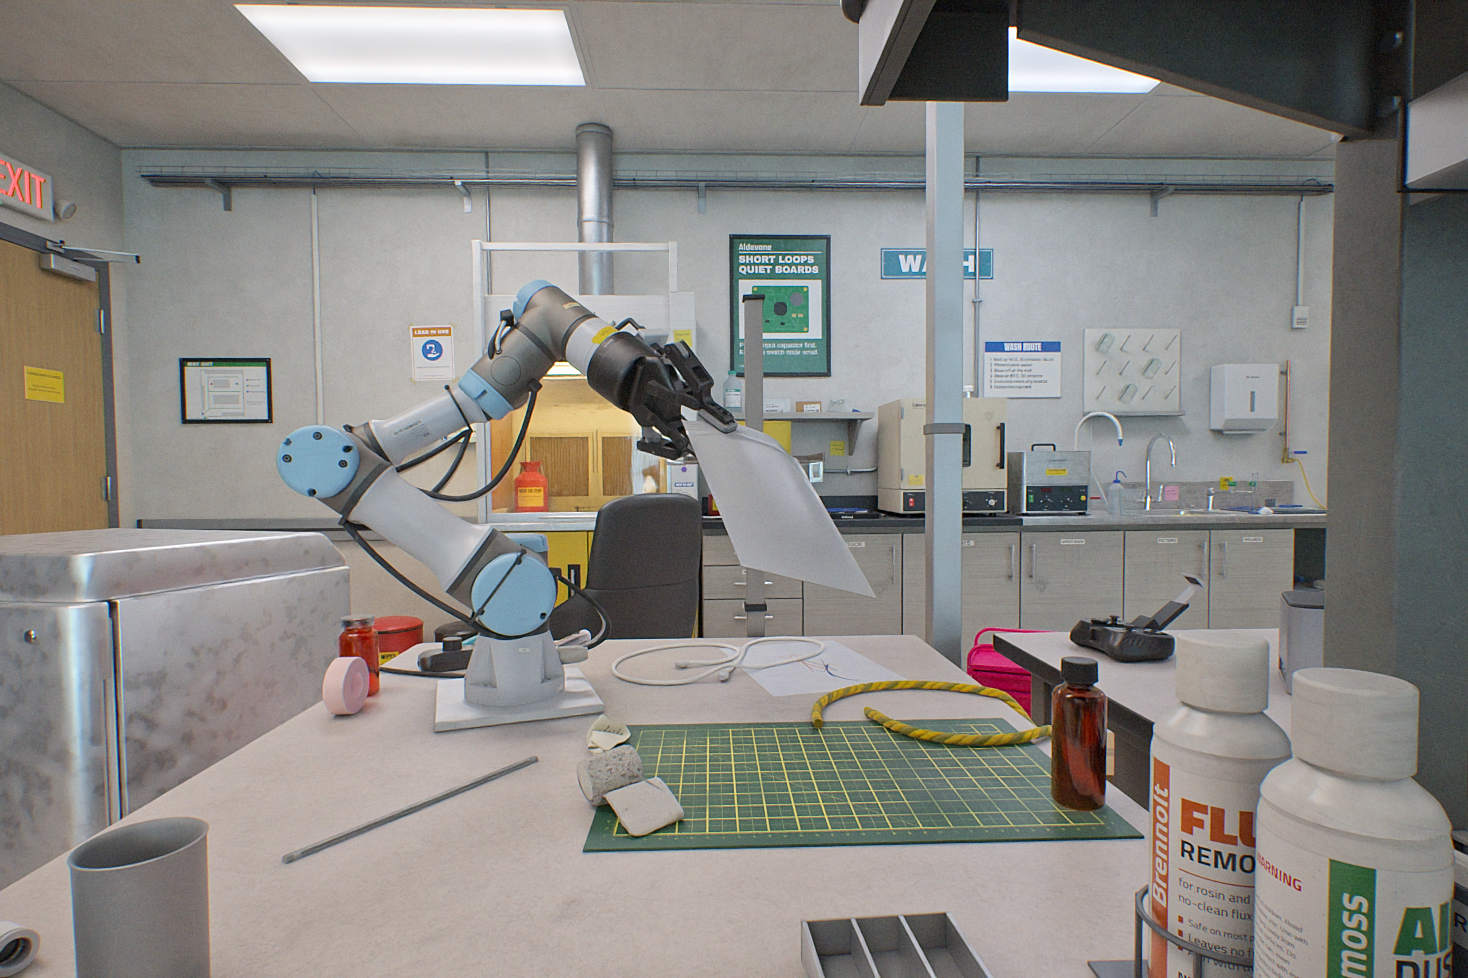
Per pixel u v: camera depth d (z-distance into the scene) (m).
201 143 3.791
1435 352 0.429
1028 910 0.519
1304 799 0.315
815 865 0.581
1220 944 0.385
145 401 3.896
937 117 1.409
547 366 0.869
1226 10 0.436
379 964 0.466
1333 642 0.475
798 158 3.996
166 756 1.535
